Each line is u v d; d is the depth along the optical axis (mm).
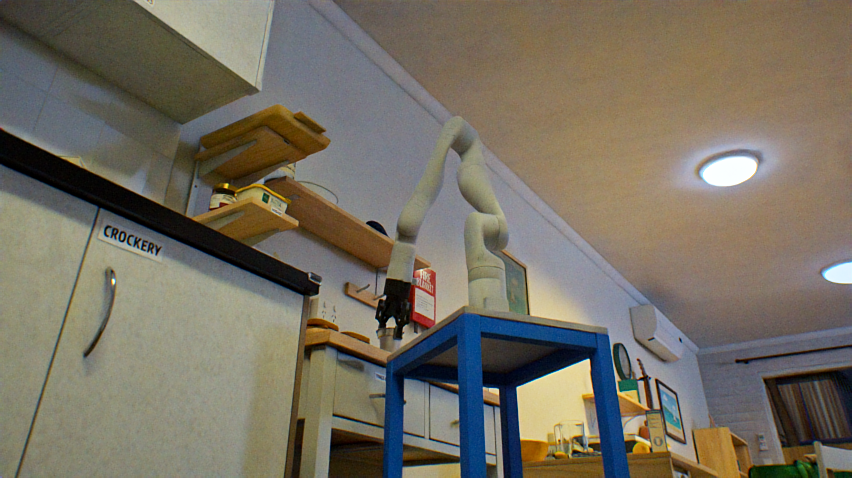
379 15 2780
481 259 1573
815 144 3632
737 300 5788
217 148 1845
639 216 4386
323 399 1444
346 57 2775
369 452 1981
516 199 3961
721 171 3743
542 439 3293
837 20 2804
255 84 1733
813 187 4047
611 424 1291
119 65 1658
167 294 1010
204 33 1624
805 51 2973
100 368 886
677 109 3352
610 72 3100
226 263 1128
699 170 3855
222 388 1045
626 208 4287
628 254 4927
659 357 5754
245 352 1106
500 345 1471
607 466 1264
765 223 4476
